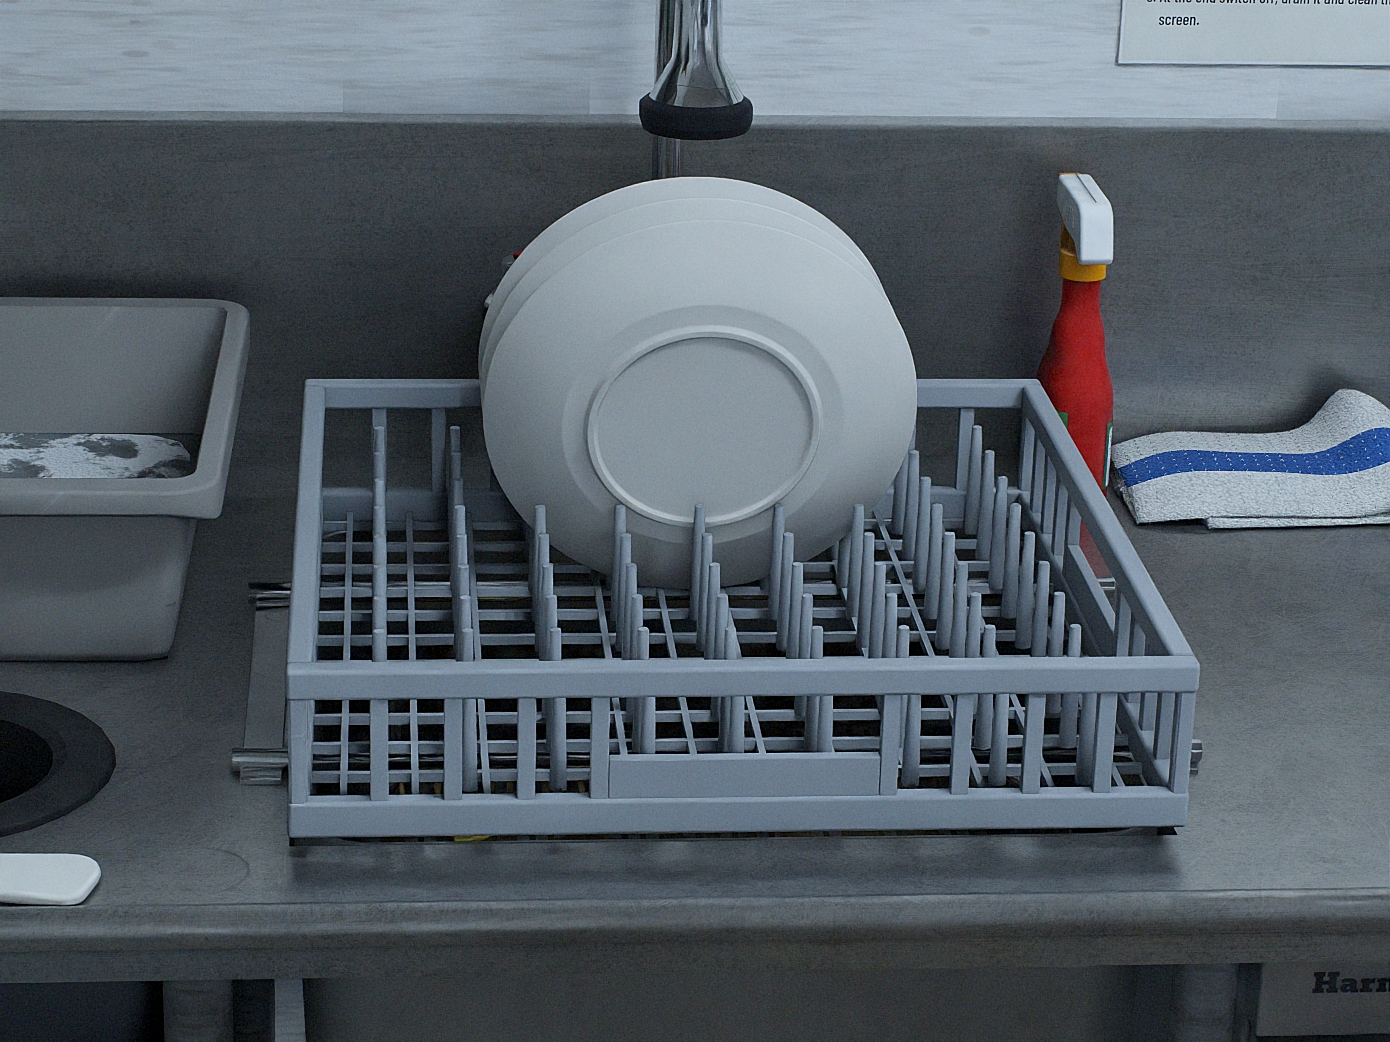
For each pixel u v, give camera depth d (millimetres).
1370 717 2109
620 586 2106
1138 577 2006
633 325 2081
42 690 2089
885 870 1893
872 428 2145
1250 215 2493
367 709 2372
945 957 1850
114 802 1945
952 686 1878
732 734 1928
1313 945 1867
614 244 2068
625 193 2159
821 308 2093
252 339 2460
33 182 2405
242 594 2244
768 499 2156
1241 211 2492
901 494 2315
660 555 2185
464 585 2043
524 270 2183
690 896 1857
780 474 2148
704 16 2132
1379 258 2514
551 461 2136
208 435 2143
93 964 1806
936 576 2176
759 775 1889
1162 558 2354
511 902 1825
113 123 2396
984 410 2529
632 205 2161
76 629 2115
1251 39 2473
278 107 2432
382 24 2418
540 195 2441
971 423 2349
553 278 2078
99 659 2129
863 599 2123
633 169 2440
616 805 1885
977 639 2030
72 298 2404
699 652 2394
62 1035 2475
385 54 2426
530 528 2196
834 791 1896
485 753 1969
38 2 2391
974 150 2458
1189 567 2339
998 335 2509
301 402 2480
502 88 2442
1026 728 1893
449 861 1888
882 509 2363
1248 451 2484
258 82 2425
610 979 1951
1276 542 2389
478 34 2427
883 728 1885
